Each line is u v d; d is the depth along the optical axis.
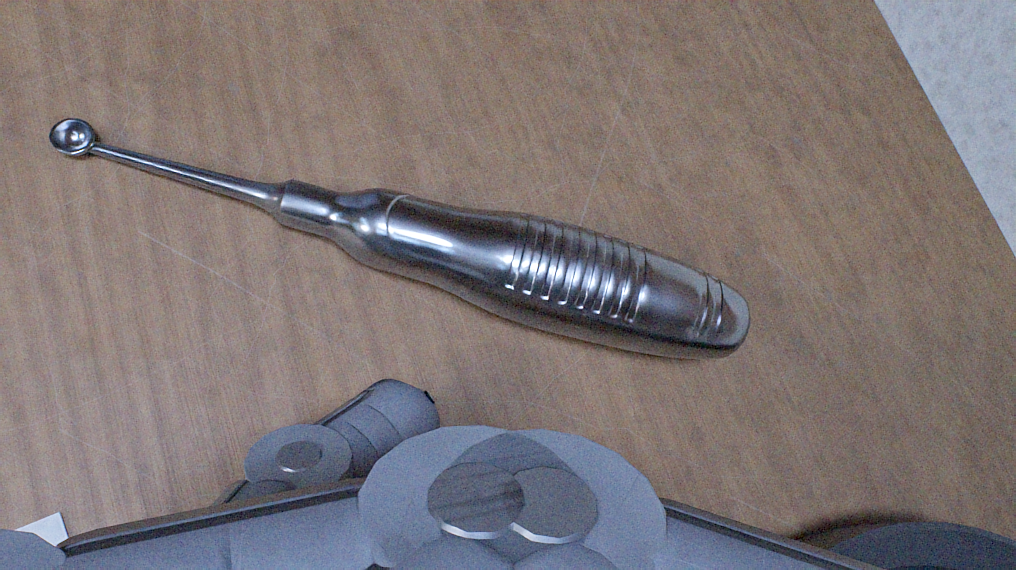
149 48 0.189
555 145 0.220
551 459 0.067
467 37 0.223
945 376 0.238
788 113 0.257
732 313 0.182
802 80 0.265
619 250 0.178
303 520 0.059
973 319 0.251
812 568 0.059
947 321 0.247
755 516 0.198
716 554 0.059
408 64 0.213
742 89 0.254
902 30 0.290
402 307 0.187
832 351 0.227
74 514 0.149
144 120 0.182
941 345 0.242
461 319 0.191
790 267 0.233
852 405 0.222
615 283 0.174
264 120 0.192
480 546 0.057
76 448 0.153
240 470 0.161
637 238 0.218
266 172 0.187
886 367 0.231
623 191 0.222
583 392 0.195
